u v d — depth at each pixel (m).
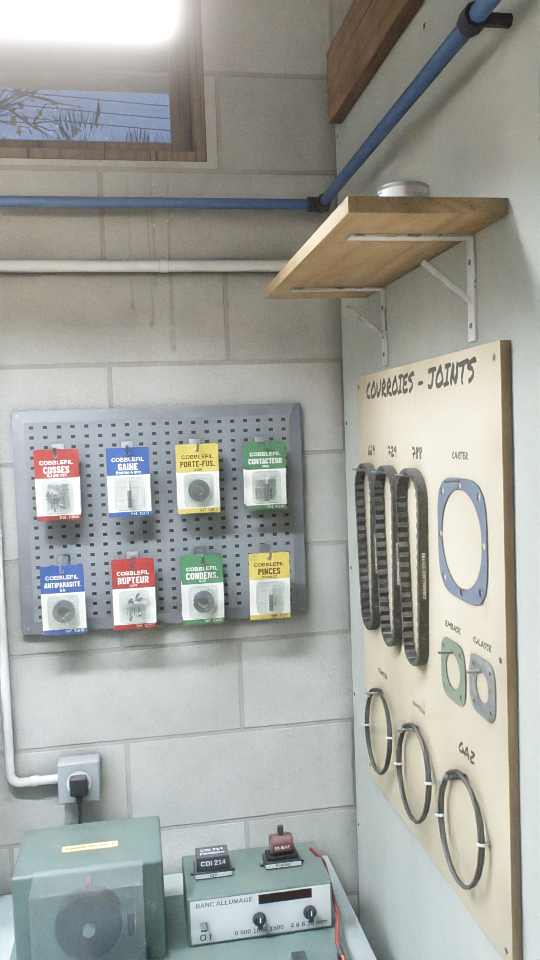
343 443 1.788
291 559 1.764
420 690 1.330
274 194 1.735
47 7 0.997
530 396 0.952
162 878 1.445
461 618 1.147
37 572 1.676
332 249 1.141
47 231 1.662
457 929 1.258
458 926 1.253
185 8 1.763
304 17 1.727
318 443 1.778
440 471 1.200
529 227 0.936
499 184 1.005
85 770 1.684
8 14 1.000
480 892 1.125
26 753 1.708
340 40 1.567
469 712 1.135
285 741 1.800
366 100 1.521
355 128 1.599
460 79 1.104
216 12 1.696
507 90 0.973
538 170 0.910
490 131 1.022
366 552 1.595
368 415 1.549
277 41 1.720
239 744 1.783
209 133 1.706
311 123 1.741
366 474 1.581
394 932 1.588
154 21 1.030
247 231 1.729
